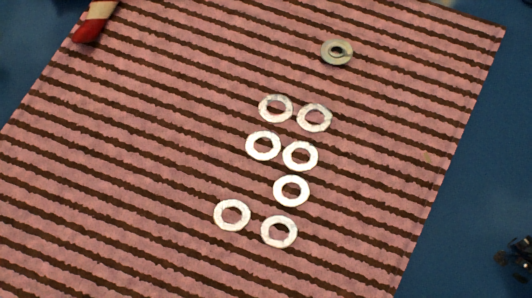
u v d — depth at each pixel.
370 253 0.491
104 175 0.512
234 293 0.479
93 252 0.490
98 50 0.552
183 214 0.501
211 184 0.509
